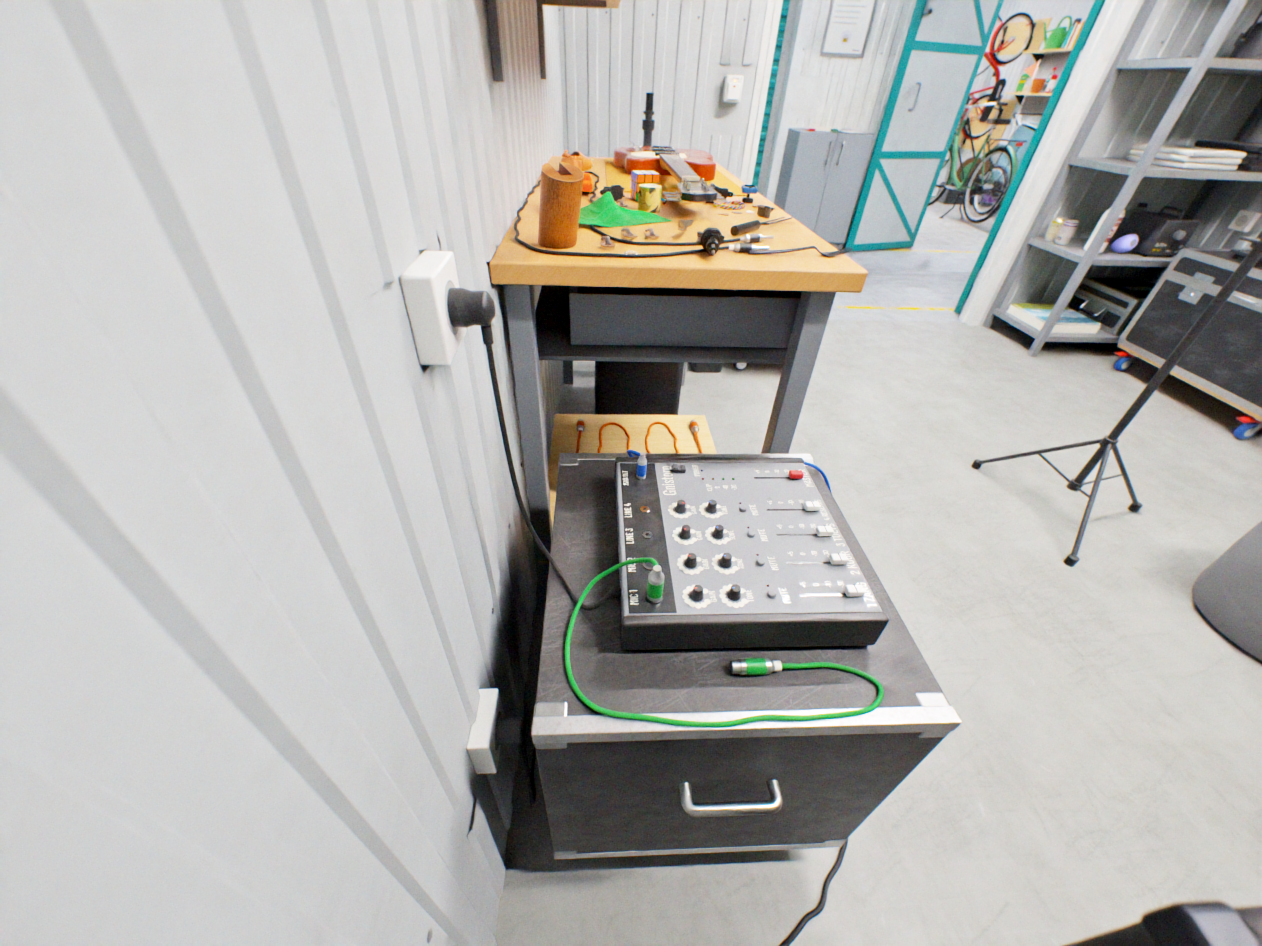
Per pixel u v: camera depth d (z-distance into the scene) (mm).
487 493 782
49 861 151
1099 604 1450
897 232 4506
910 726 586
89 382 163
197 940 207
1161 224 2469
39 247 149
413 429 467
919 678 629
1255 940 225
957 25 3606
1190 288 2347
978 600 1445
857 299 3474
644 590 643
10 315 141
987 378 2580
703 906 886
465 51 630
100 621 173
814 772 664
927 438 2112
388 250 397
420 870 468
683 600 634
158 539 189
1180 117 2515
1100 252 2590
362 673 365
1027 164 2756
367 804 361
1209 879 944
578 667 624
